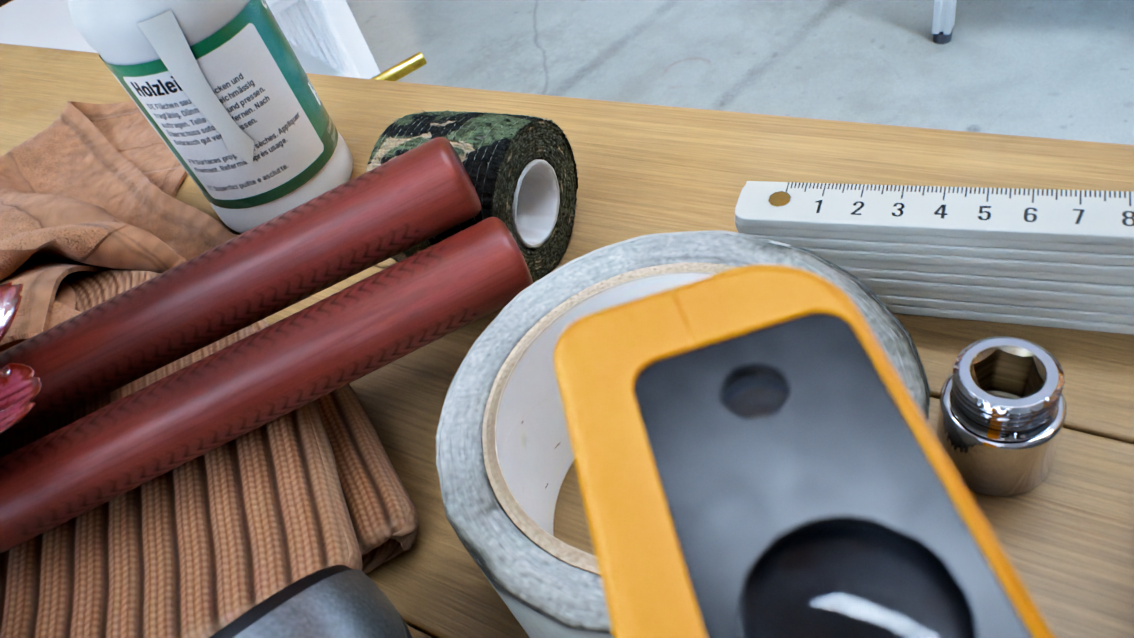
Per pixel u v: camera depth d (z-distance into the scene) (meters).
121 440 0.207
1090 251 0.201
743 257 0.200
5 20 1.601
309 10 1.612
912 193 0.219
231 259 0.219
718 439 0.067
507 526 0.170
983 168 0.265
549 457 0.221
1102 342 0.216
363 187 0.219
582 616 0.154
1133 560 0.182
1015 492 0.195
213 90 0.293
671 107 0.328
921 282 0.226
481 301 0.217
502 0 2.130
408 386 0.269
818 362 0.069
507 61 1.932
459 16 2.134
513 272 0.215
